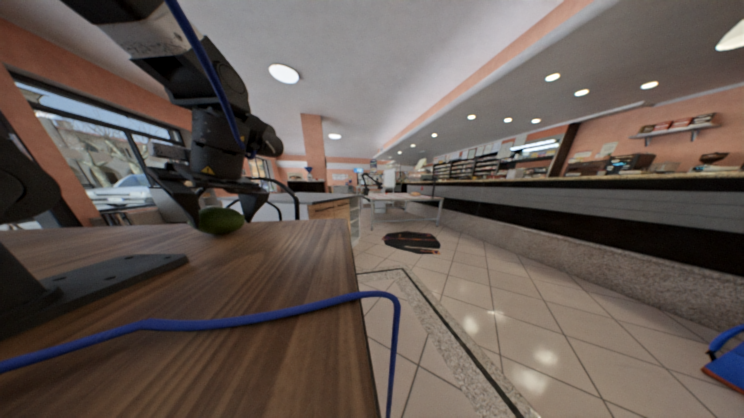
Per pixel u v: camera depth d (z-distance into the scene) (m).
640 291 1.073
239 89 0.208
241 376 0.074
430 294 0.970
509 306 1.024
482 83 1.852
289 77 2.310
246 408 0.064
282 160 8.614
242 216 0.285
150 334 0.095
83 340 0.077
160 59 0.175
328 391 0.069
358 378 0.074
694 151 2.019
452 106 2.360
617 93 1.976
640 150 2.372
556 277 1.354
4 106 1.509
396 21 1.556
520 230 1.754
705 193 0.871
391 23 1.576
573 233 1.382
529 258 1.690
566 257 1.412
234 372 0.076
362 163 9.651
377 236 2.375
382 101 3.059
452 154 5.691
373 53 1.939
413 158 7.014
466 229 2.493
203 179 0.214
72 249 0.212
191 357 0.082
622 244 1.147
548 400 0.577
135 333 0.095
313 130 3.764
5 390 0.069
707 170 0.914
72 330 0.097
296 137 5.502
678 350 0.758
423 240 2.212
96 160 2.199
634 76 1.669
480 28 1.617
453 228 2.774
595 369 0.676
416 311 0.839
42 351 0.071
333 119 3.936
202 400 0.066
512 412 0.469
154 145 0.236
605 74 1.643
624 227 1.133
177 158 0.259
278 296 0.127
